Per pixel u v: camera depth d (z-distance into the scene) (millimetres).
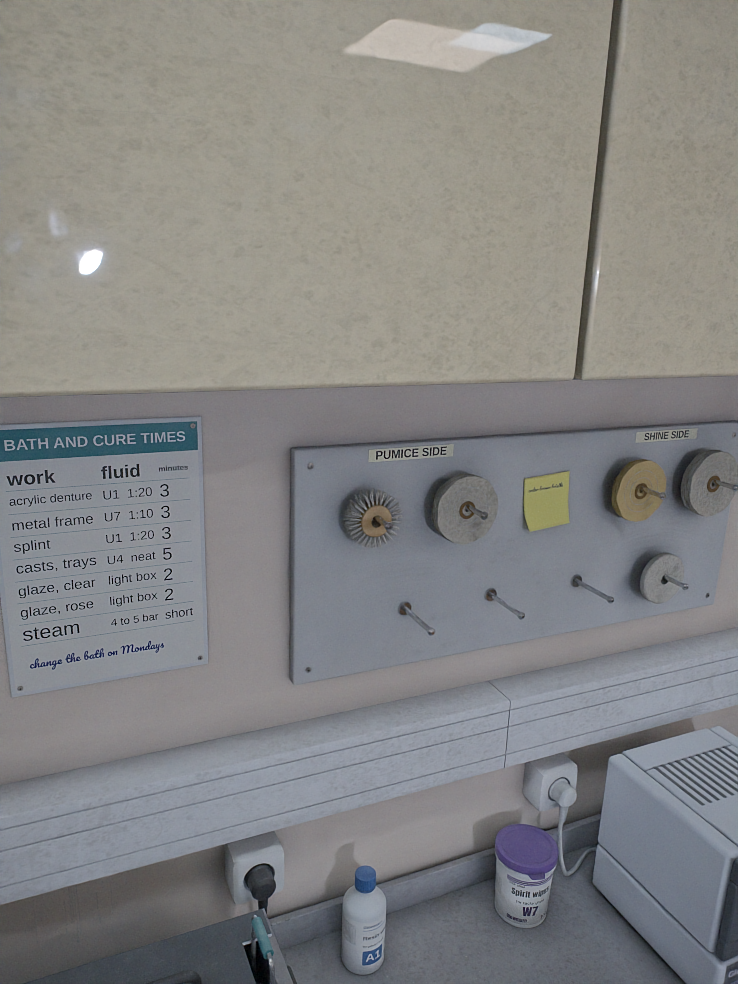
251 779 929
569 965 1063
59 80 437
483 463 999
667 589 1154
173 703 926
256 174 495
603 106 600
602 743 1266
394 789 1027
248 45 473
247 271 509
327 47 493
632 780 1088
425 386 954
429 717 1025
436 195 550
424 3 511
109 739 904
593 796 1292
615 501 1069
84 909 949
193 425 842
